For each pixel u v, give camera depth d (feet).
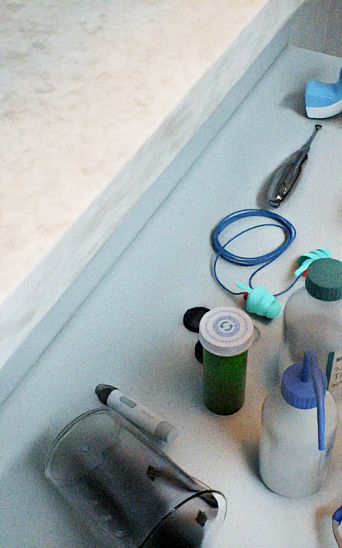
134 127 0.908
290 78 3.868
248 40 1.074
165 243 3.145
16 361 2.646
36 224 0.806
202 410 2.634
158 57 1.000
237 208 3.271
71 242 0.820
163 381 2.712
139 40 1.026
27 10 1.078
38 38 1.032
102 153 0.878
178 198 3.316
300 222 3.212
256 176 3.400
